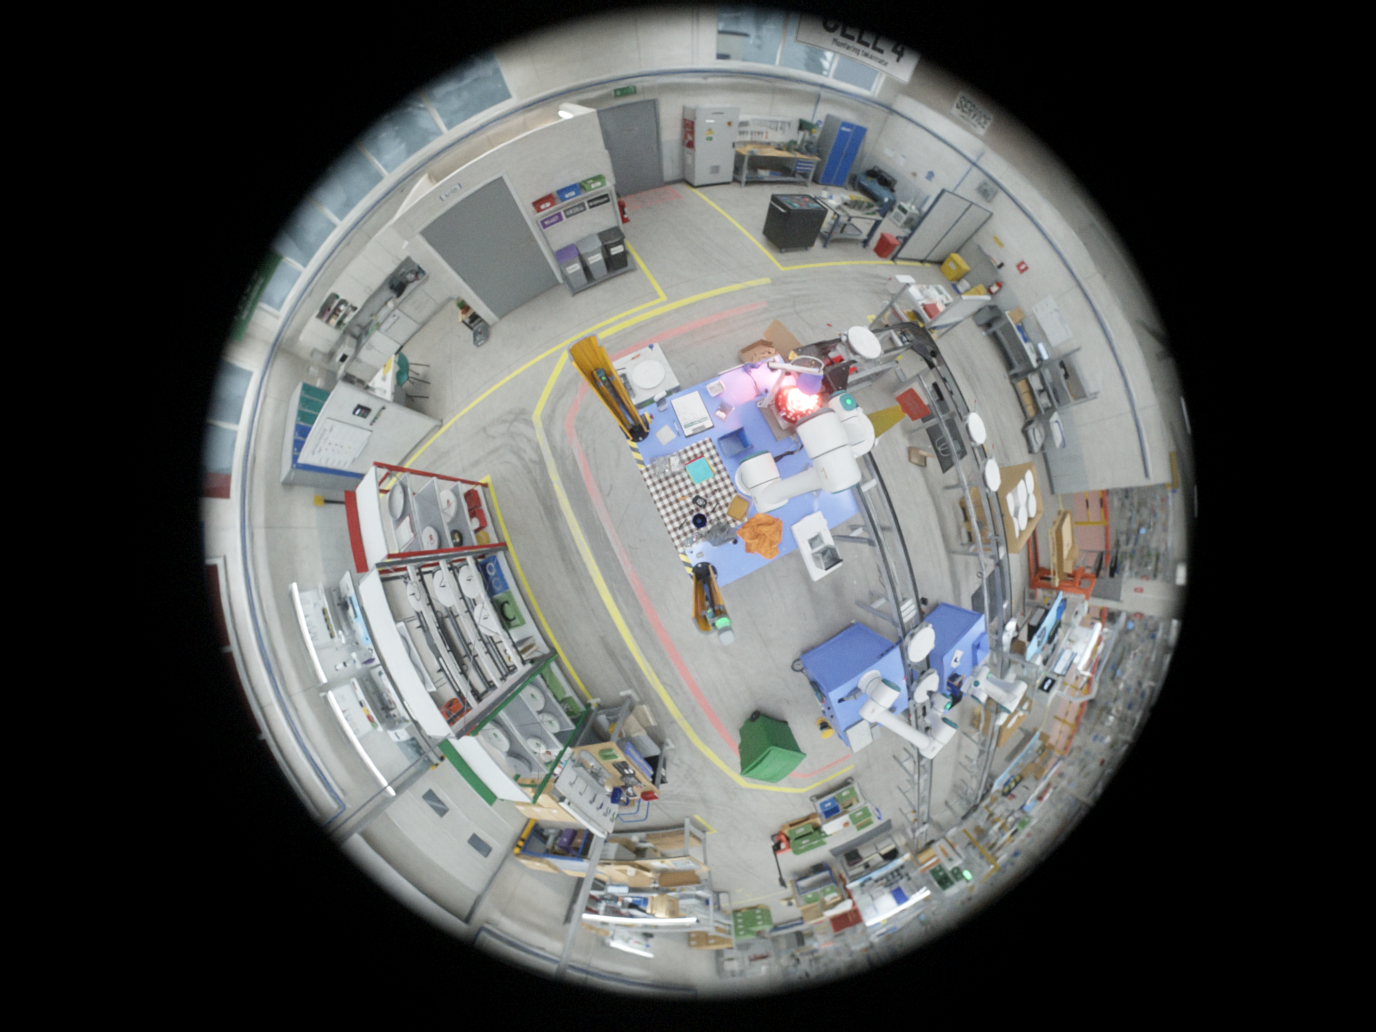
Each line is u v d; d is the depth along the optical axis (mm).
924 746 1154
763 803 2684
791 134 2125
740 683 2831
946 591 2902
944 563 2925
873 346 2026
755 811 2668
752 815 2660
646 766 2049
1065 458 2421
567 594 2870
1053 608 1940
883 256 3163
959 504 2973
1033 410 2814
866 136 1847
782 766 1978
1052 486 2952
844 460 1088
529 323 3056
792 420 1860
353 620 1879
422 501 1968
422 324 3044
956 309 1930
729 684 2829
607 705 2793
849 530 2938
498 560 2741
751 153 2378
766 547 2082
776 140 2313
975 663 1751
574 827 2566
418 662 1988
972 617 2138
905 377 3047
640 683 2820
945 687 1960
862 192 3429
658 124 1732
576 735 2271
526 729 1854
